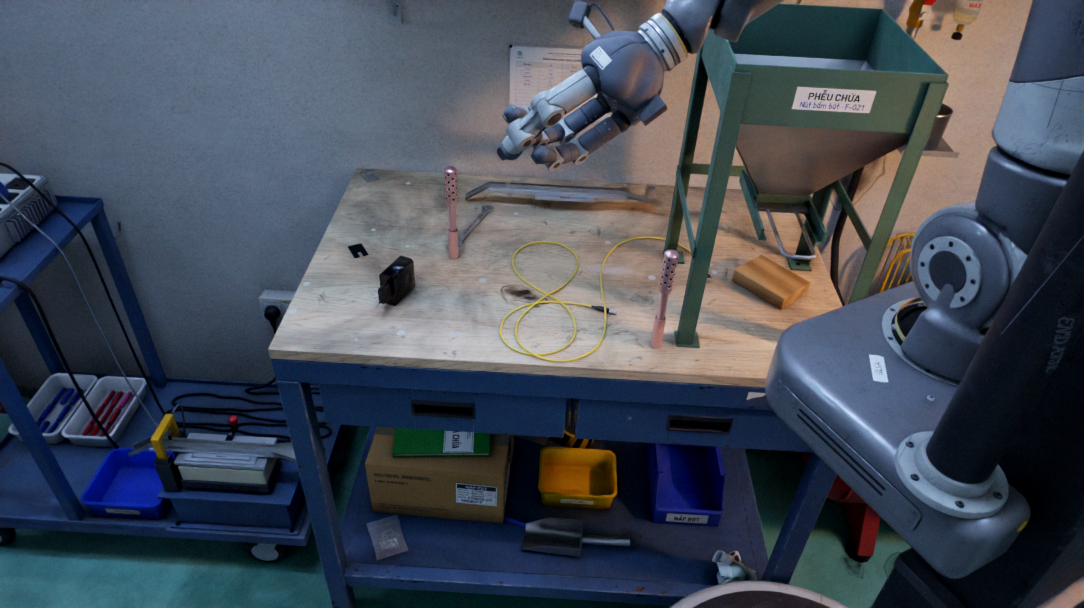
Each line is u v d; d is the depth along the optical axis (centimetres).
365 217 150.9
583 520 167.5
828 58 120.2
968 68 148.3
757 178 112.5
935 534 65.0
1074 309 51.0
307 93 157.7
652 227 152.0
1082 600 76.9
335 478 199.1
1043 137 61.9
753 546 169.1
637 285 136.6
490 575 161.0
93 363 209.7
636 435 129.2
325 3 146.2
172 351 205.5
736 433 127.7
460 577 160.4
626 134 160.2
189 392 200.9
